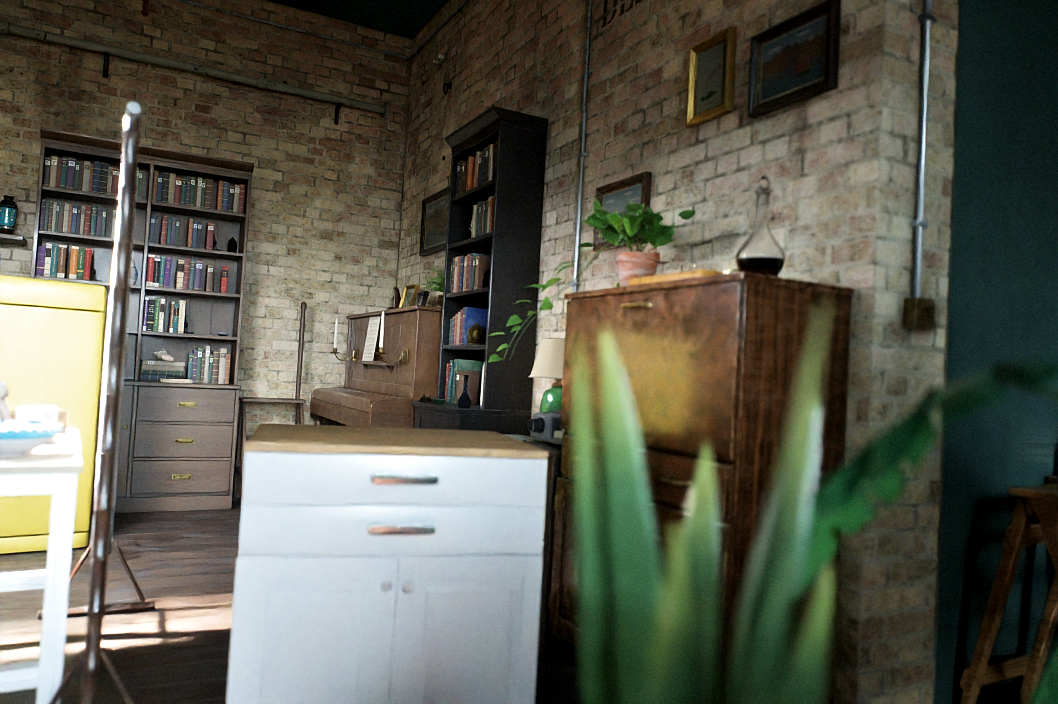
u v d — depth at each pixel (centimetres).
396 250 583.1
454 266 418.3
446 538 194.3
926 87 218.2
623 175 322.0
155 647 254.3
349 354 551.0
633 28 323.5
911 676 217.3
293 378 546.4
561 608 260.1
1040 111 249.1
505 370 371.8
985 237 234.7
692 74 281.5
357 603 187.7
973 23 232.2
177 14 511.6
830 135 227.0
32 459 188.4
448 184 501.3
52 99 477.6
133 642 257.5
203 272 516.9
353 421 440.6
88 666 172.1
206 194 496.7
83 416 373.0
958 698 226.7
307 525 185.0
